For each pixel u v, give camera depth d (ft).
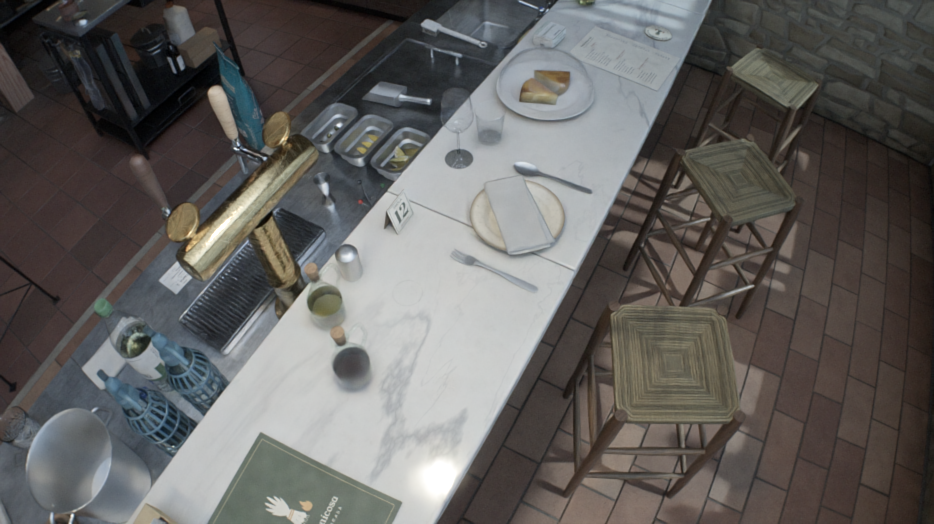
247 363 3.480
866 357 6.844
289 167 3.339
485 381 3.400
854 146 9.371
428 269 3.890
